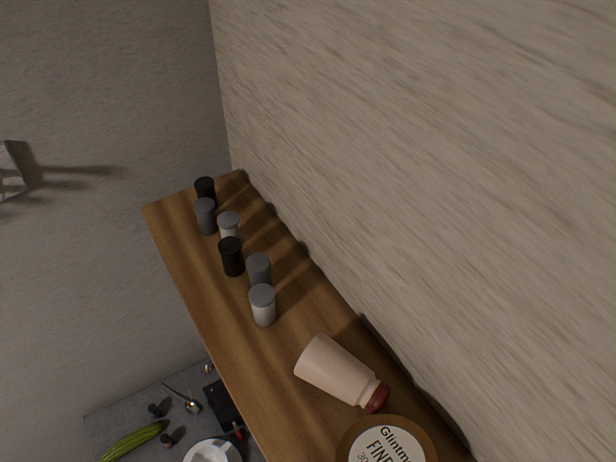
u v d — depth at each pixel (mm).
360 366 505
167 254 694
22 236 717
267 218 749
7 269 736
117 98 674
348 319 607
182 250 700
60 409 1042
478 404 422
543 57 230
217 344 581
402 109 362
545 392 328
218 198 787
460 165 327
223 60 697
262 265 606
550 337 304
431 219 385
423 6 294
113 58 631
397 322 515
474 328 386
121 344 1022
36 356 895
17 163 636
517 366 349
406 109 357
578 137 230
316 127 508
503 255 321
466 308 386
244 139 753
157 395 1126
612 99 204
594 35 199
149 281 951
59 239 764
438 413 507
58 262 791
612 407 271
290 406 519
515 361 350
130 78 666
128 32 619
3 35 526
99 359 1011
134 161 760
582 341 278
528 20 228
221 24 645
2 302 769
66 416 1071
